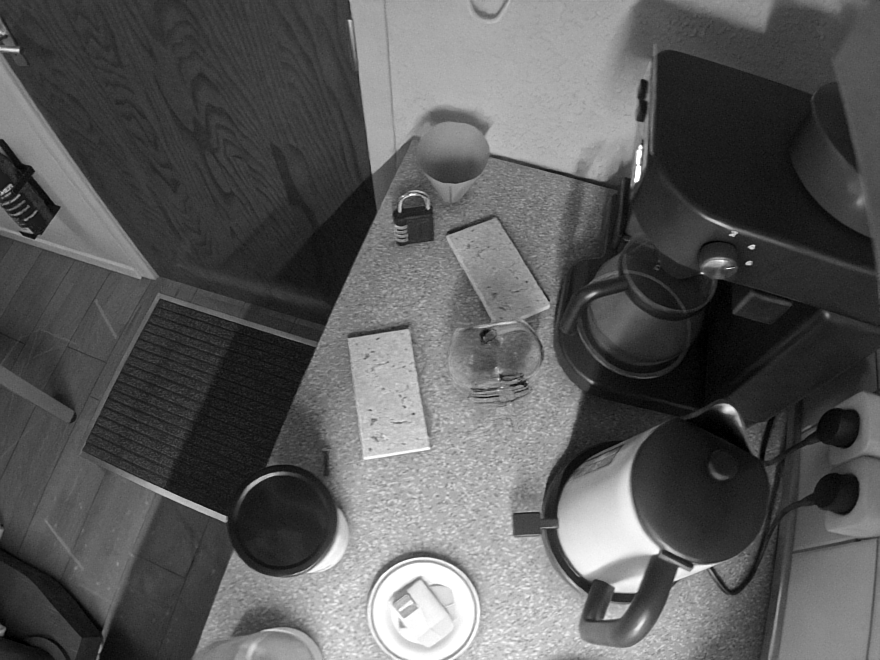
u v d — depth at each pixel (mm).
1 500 1412
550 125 749
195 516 1431
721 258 345
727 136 373
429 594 534
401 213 687
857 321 379
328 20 706
